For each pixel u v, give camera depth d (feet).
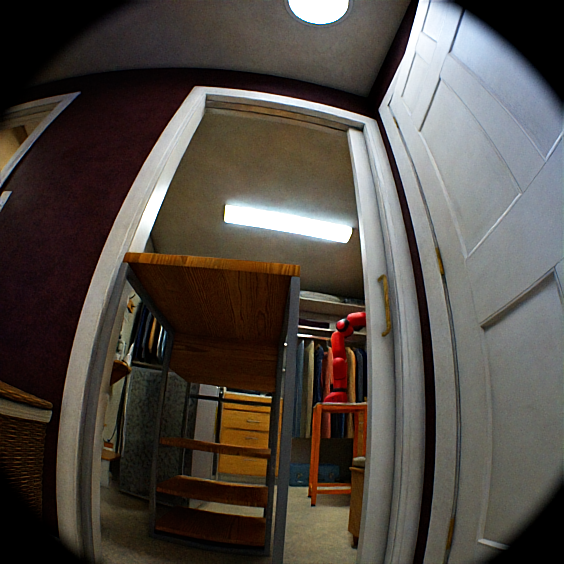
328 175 7.552
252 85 4.647
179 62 4.583
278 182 7.911
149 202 3.095
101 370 2.091
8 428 1.205
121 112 3.747
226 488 3.957
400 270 3.291
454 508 1.739
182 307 3.360
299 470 8.841
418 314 3.075
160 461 4.764
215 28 3.920
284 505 1.762
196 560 2.374
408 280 3.243
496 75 1.470
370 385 2.865
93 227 2.791
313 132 6.342
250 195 8.421
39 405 1.597
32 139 3.162
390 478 2.434
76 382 2.083
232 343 4.200
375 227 3.737
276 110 4.586
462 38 1.740
